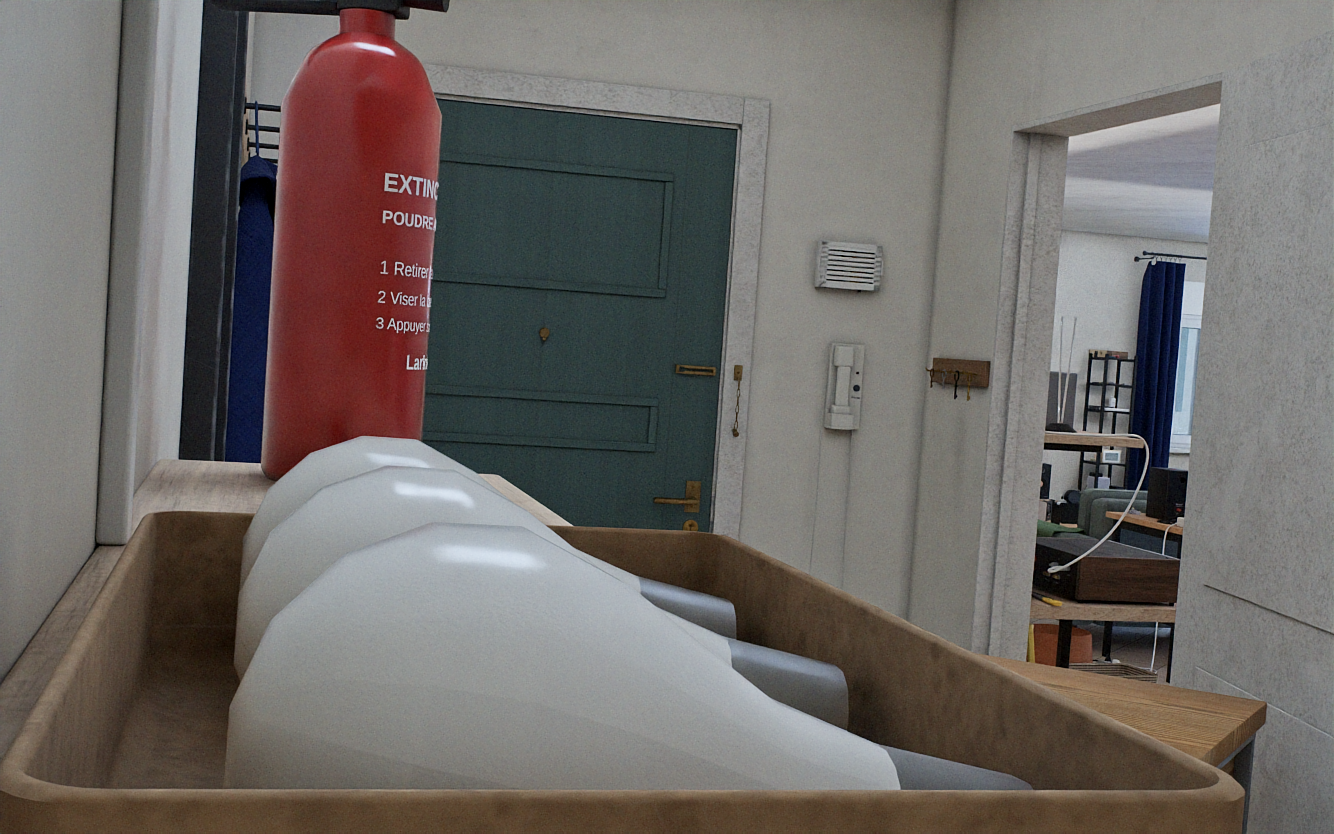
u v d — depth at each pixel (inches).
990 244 156.84
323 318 32.36
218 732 12.64
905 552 171.20
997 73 157.40
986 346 156.47
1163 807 7.10
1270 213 106.52
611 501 163.38
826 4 165.05
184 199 42.03
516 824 6.43
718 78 162.96
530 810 6.44
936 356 167.89
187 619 14.77
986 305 156.97
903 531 170.98
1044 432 156.30
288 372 32.69
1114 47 135.71
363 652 7.10
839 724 11.16
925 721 10.75
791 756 7.95
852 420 166.28
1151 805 7.09
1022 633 157.22
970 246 161.26
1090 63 139.55
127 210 22.52
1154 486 318.83
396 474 10.67
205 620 14.81
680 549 15.82
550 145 159.47
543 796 6.47
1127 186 349.45
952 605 160.79
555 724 7.01
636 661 7.42
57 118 16.27
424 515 10.28
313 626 7.35
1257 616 104.90
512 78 157.69
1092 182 346.50
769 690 11.10
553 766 6.97
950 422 163.62
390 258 32.60
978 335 158.35
